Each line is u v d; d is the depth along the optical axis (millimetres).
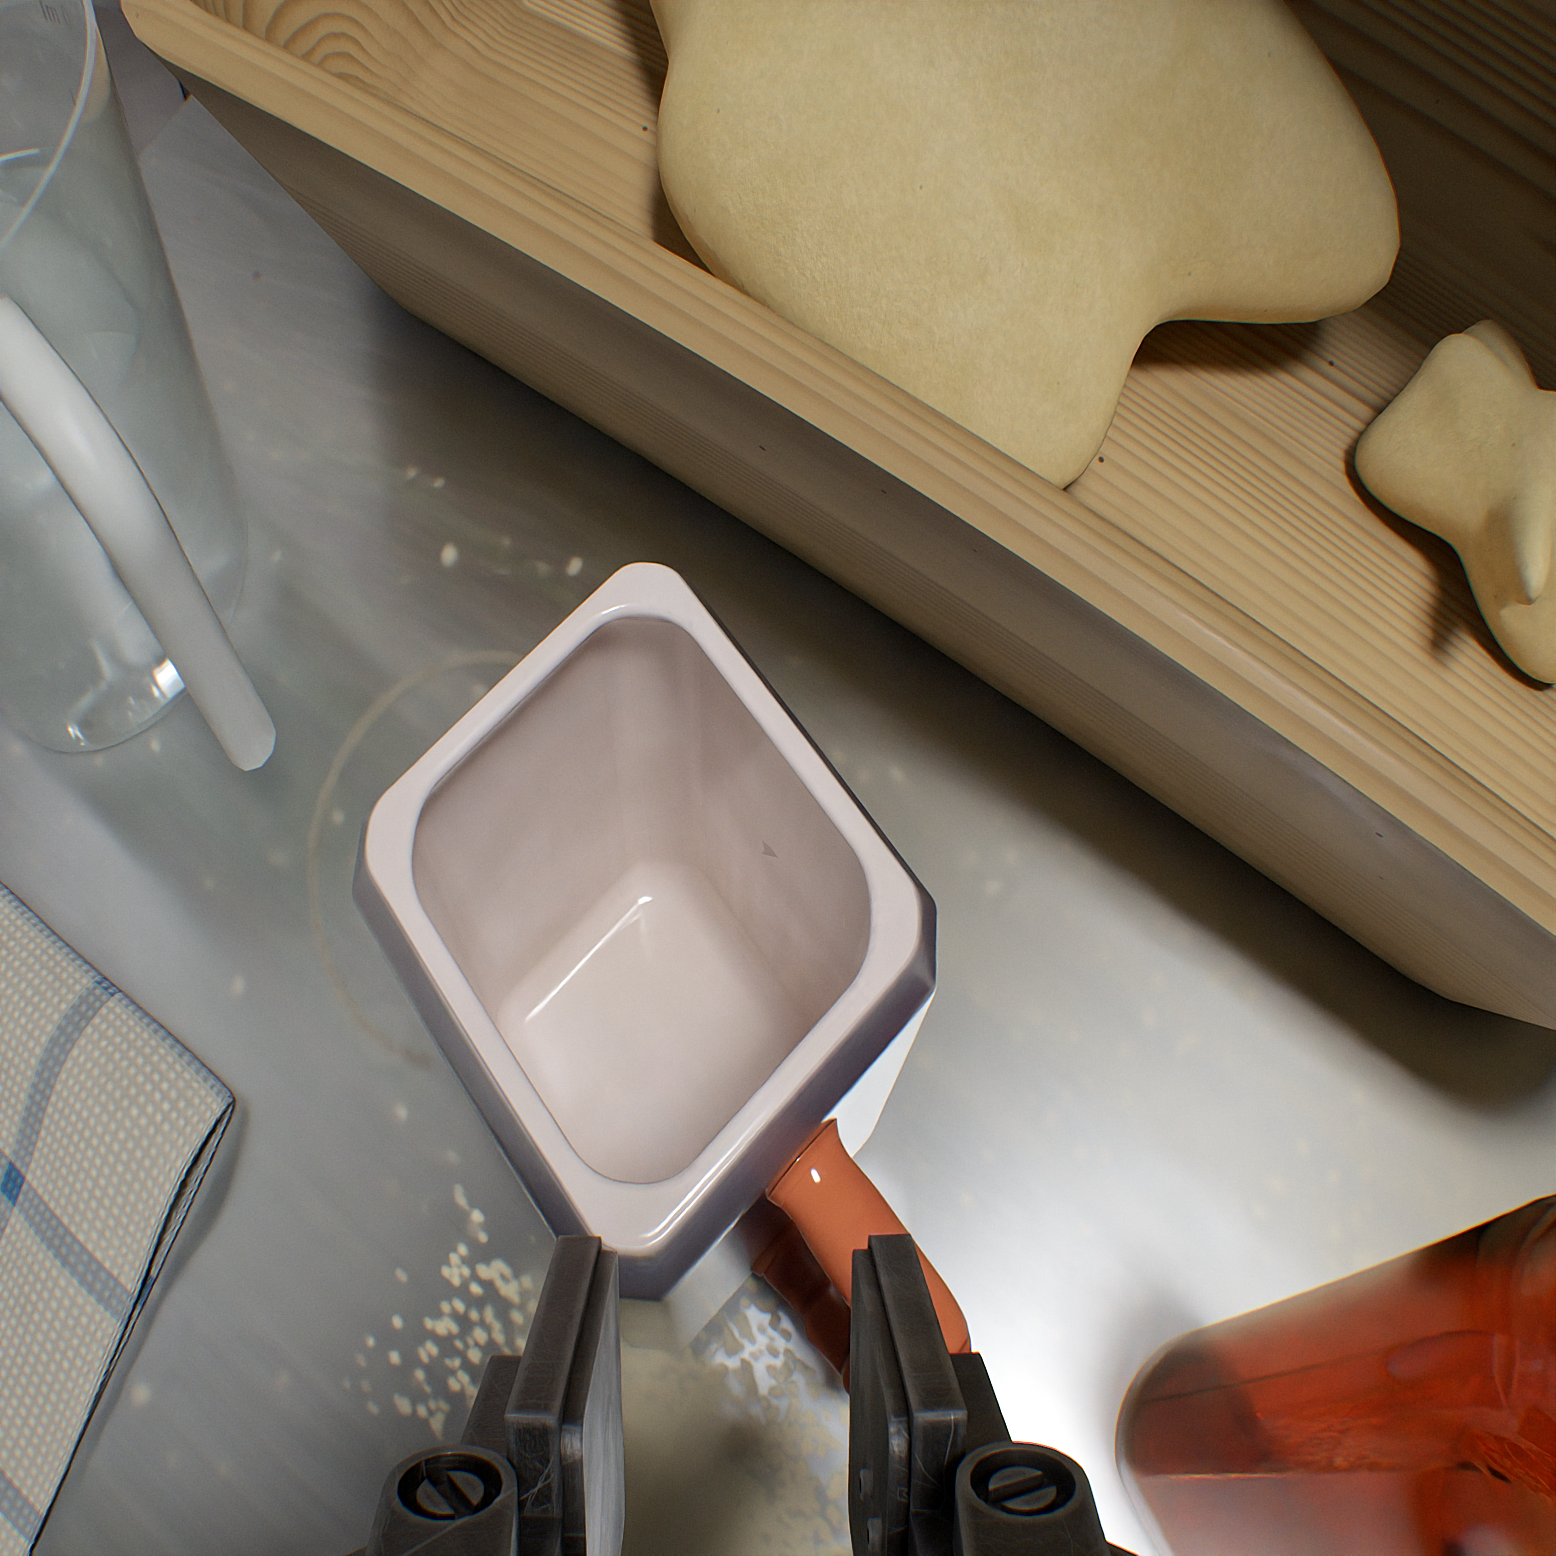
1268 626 322
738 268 318
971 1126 295
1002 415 307
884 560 288
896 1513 107
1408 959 287
